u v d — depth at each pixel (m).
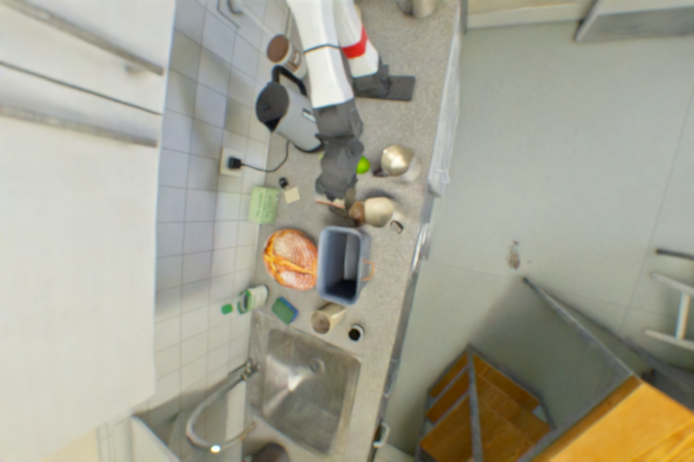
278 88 0.607
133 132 0.299
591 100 1.156
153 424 0.690
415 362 1.640
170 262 0.663
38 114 0.198
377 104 0.724
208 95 0.662
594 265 1.196
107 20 0.251
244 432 0.710
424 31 0.652
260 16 0.750
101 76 0.258
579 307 1.233
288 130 0.663
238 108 0.760
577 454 0.497
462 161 1.444
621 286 1.151
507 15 1.220
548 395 1.312
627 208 1.124
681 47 0.994
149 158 0.323
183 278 0.708
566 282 1.254
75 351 0.284
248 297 0.853
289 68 0.763
